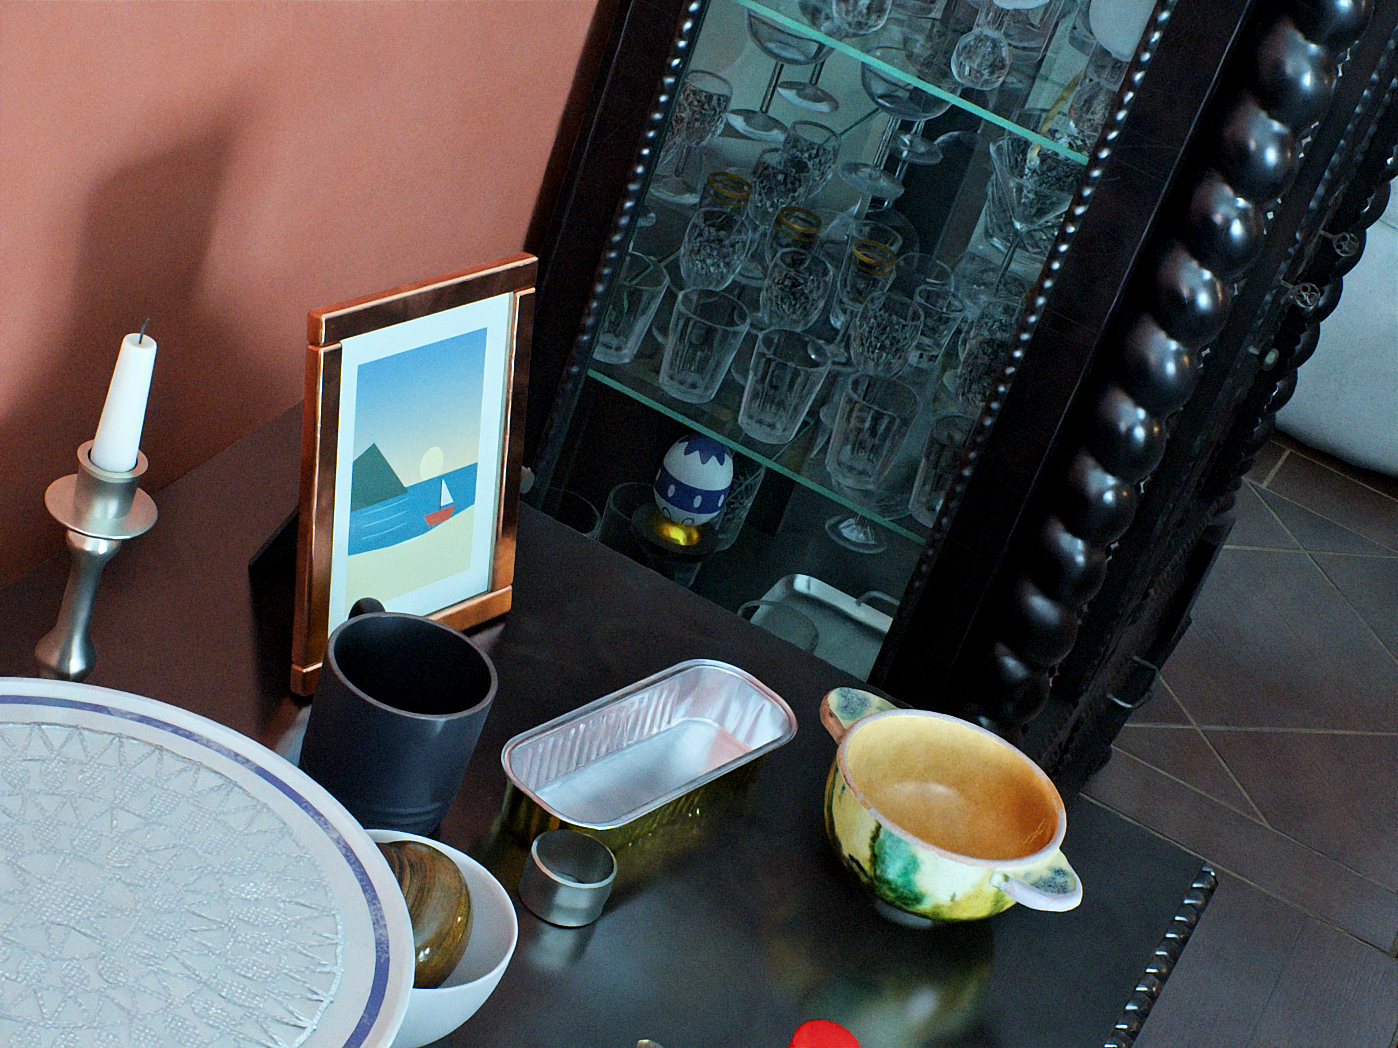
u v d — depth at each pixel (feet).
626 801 4.973
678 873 4.848
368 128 6.067
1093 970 4.972
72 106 4.886
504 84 6.661
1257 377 10.035
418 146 6.367
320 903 3.954
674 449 7.550
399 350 4.863
